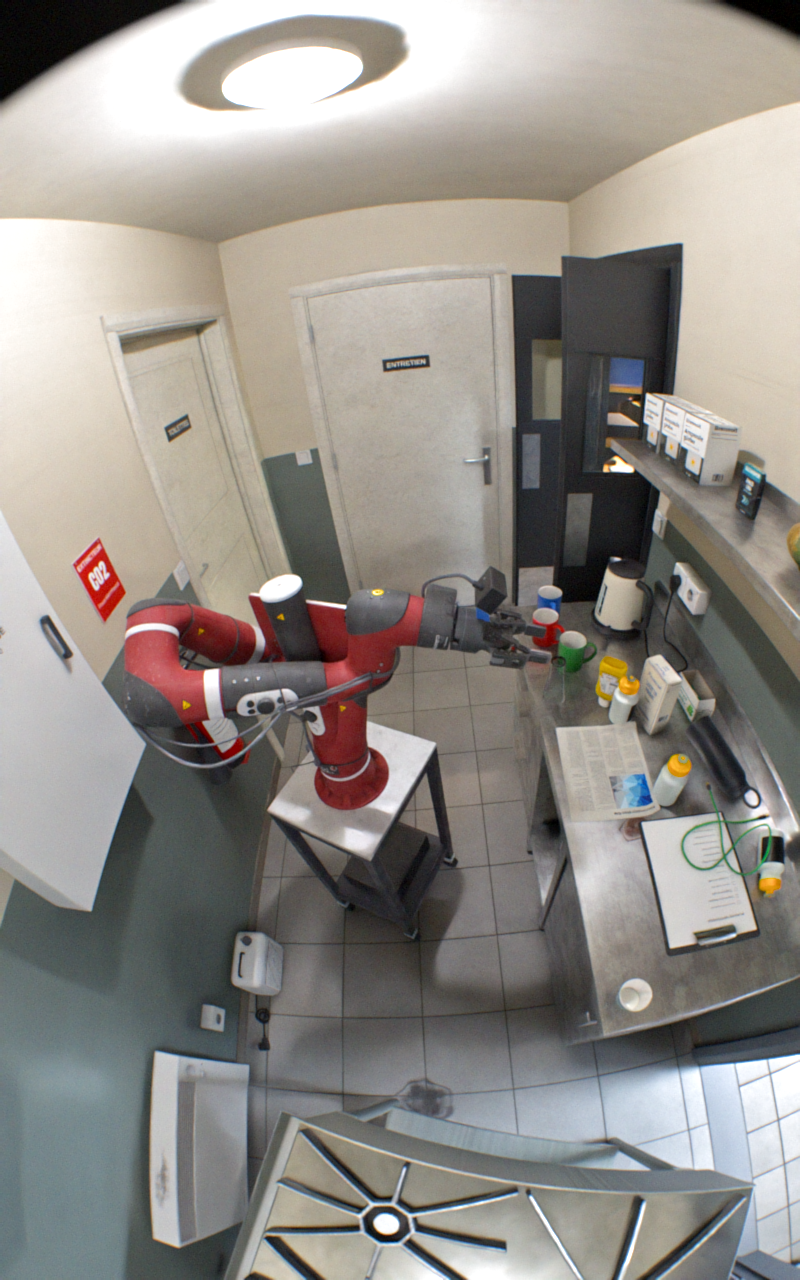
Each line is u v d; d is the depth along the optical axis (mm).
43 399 670
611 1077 1264
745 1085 1133
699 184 551
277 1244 413
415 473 2404
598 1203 469
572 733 1189
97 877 783
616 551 1658
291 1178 521
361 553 2759
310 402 2025
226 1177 829
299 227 1318
